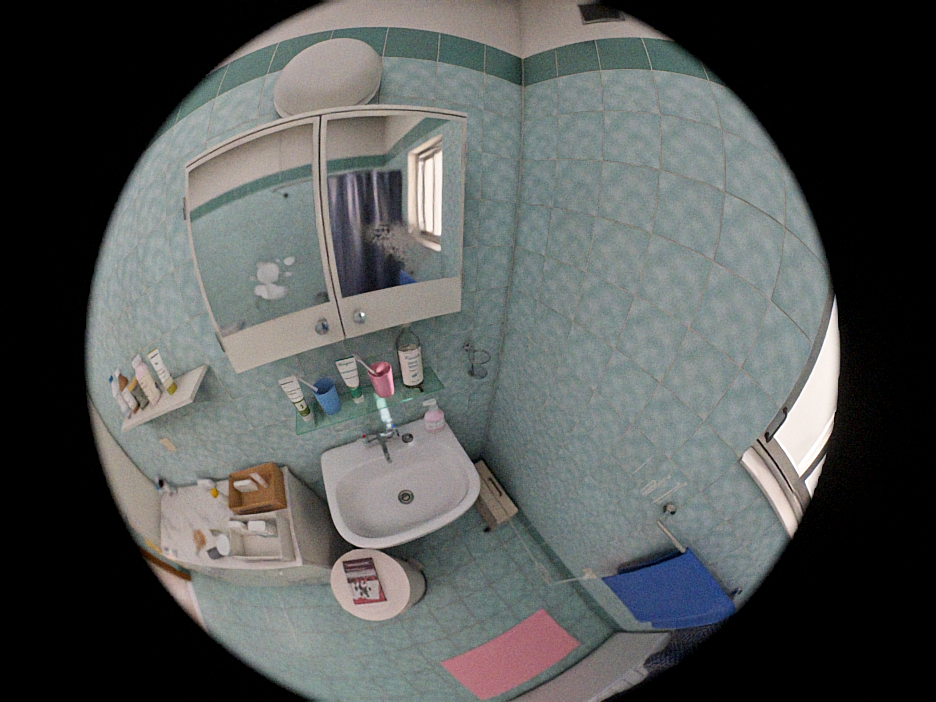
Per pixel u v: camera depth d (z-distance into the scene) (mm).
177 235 192
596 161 365
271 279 332
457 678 322
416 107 271
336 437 804
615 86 184
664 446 409
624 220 380
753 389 186
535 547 1102
